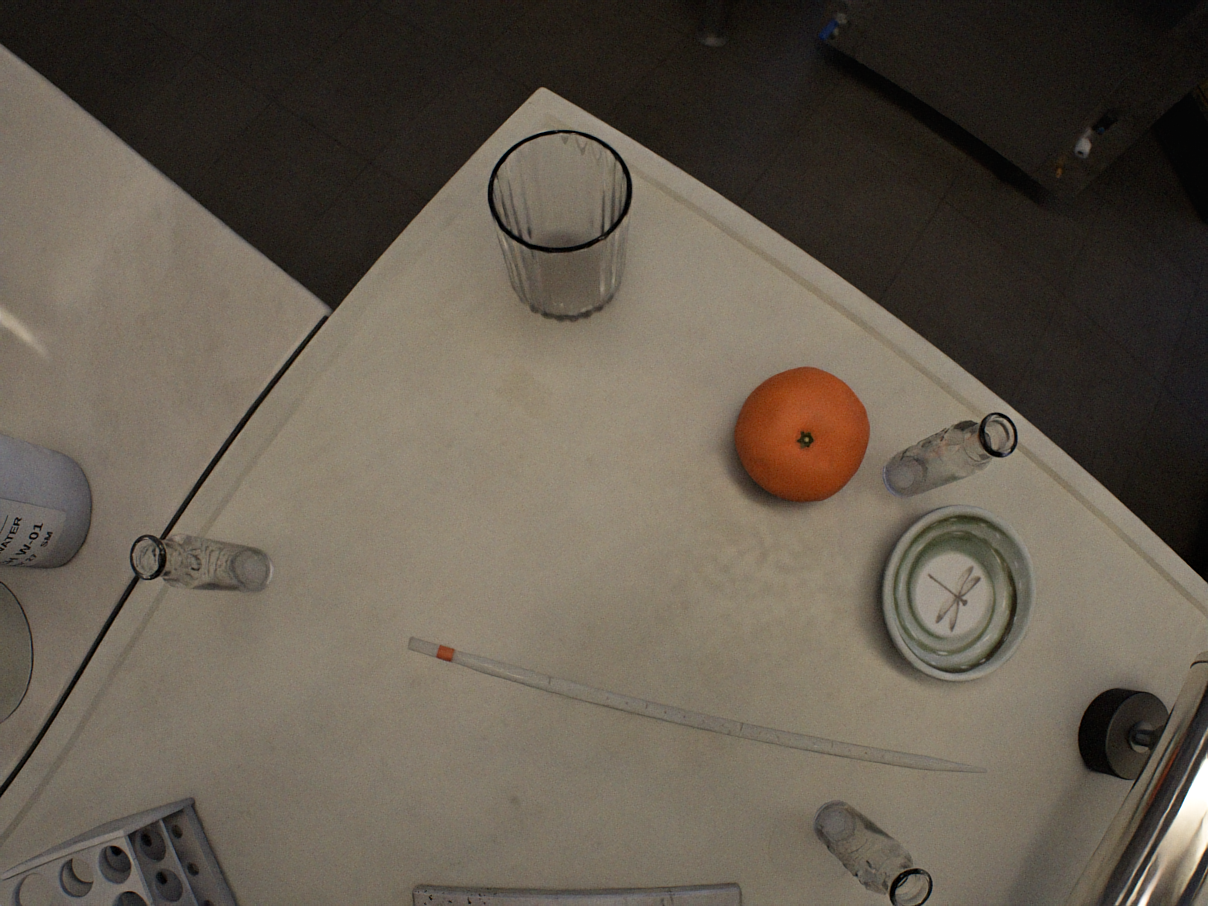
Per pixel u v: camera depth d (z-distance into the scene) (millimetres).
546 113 448
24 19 1517
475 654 384
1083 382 1385
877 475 410
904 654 368
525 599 391
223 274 423
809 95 1496
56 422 400
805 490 371
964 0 1097
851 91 1504
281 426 404
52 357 409
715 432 412
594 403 413
